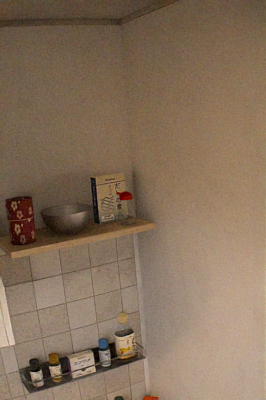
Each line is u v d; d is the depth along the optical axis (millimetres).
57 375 1429
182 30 1199
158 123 1389
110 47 1483
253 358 1153
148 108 1425
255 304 1123
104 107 1502
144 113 1451
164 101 1340
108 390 1640
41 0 1126
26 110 1375
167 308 1519
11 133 1361
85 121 1476
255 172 1056
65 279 1502
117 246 1582
